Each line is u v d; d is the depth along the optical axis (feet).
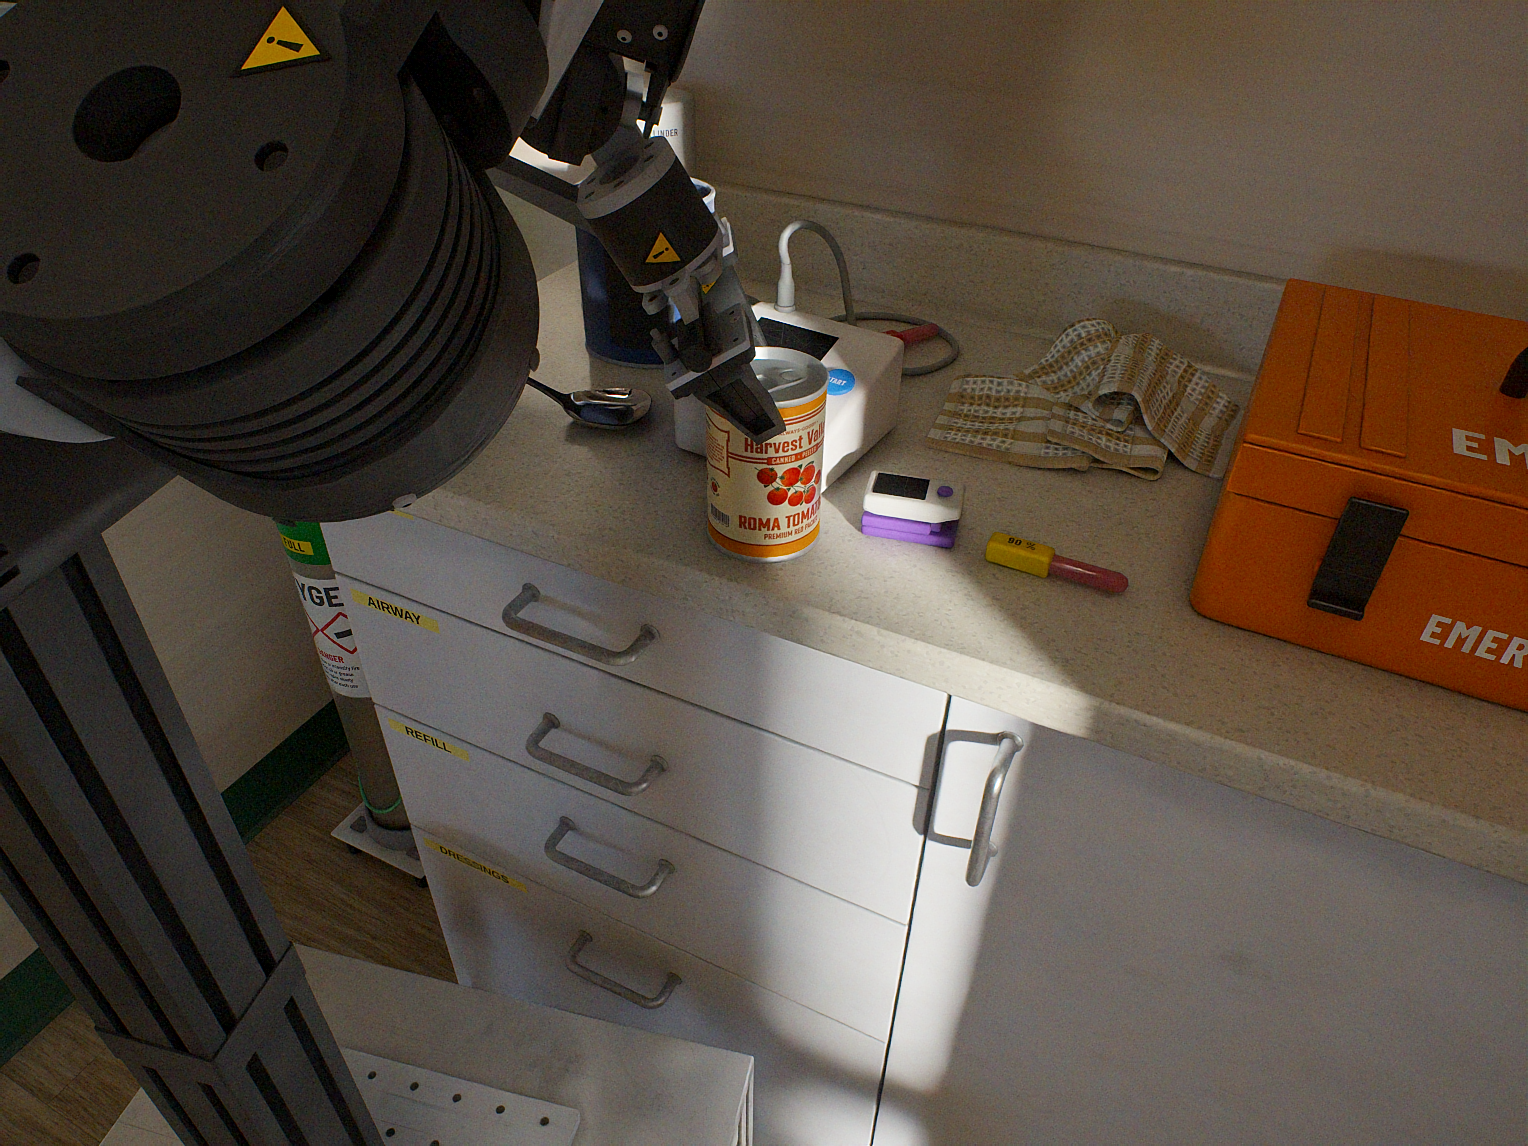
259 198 0.587
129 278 0.582
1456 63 2.274
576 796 2.846
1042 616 1.957
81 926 1.315
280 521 0.829
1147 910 2.106
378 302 0.659
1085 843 2.080
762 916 2.761
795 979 2.864
